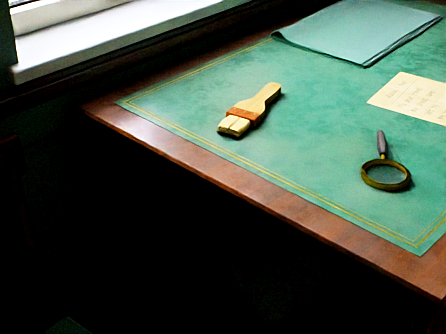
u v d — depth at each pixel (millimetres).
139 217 1371
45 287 1391
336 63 1547
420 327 972
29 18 1368
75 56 1312
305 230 1023
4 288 1447
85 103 1358
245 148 1217
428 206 1075
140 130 1268
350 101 1384
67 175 1459
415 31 1718
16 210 1292
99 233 1527
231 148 1217
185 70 1502
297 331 1157
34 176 1390
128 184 1348
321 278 1061
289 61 1552
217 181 1129
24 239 1324
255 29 1768
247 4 1689
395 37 1669
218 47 1617
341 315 1060
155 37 1489
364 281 997
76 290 1628
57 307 1600
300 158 1192
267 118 1316
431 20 1778
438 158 1200
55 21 1419
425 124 1306
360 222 1036
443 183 1132
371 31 1707
